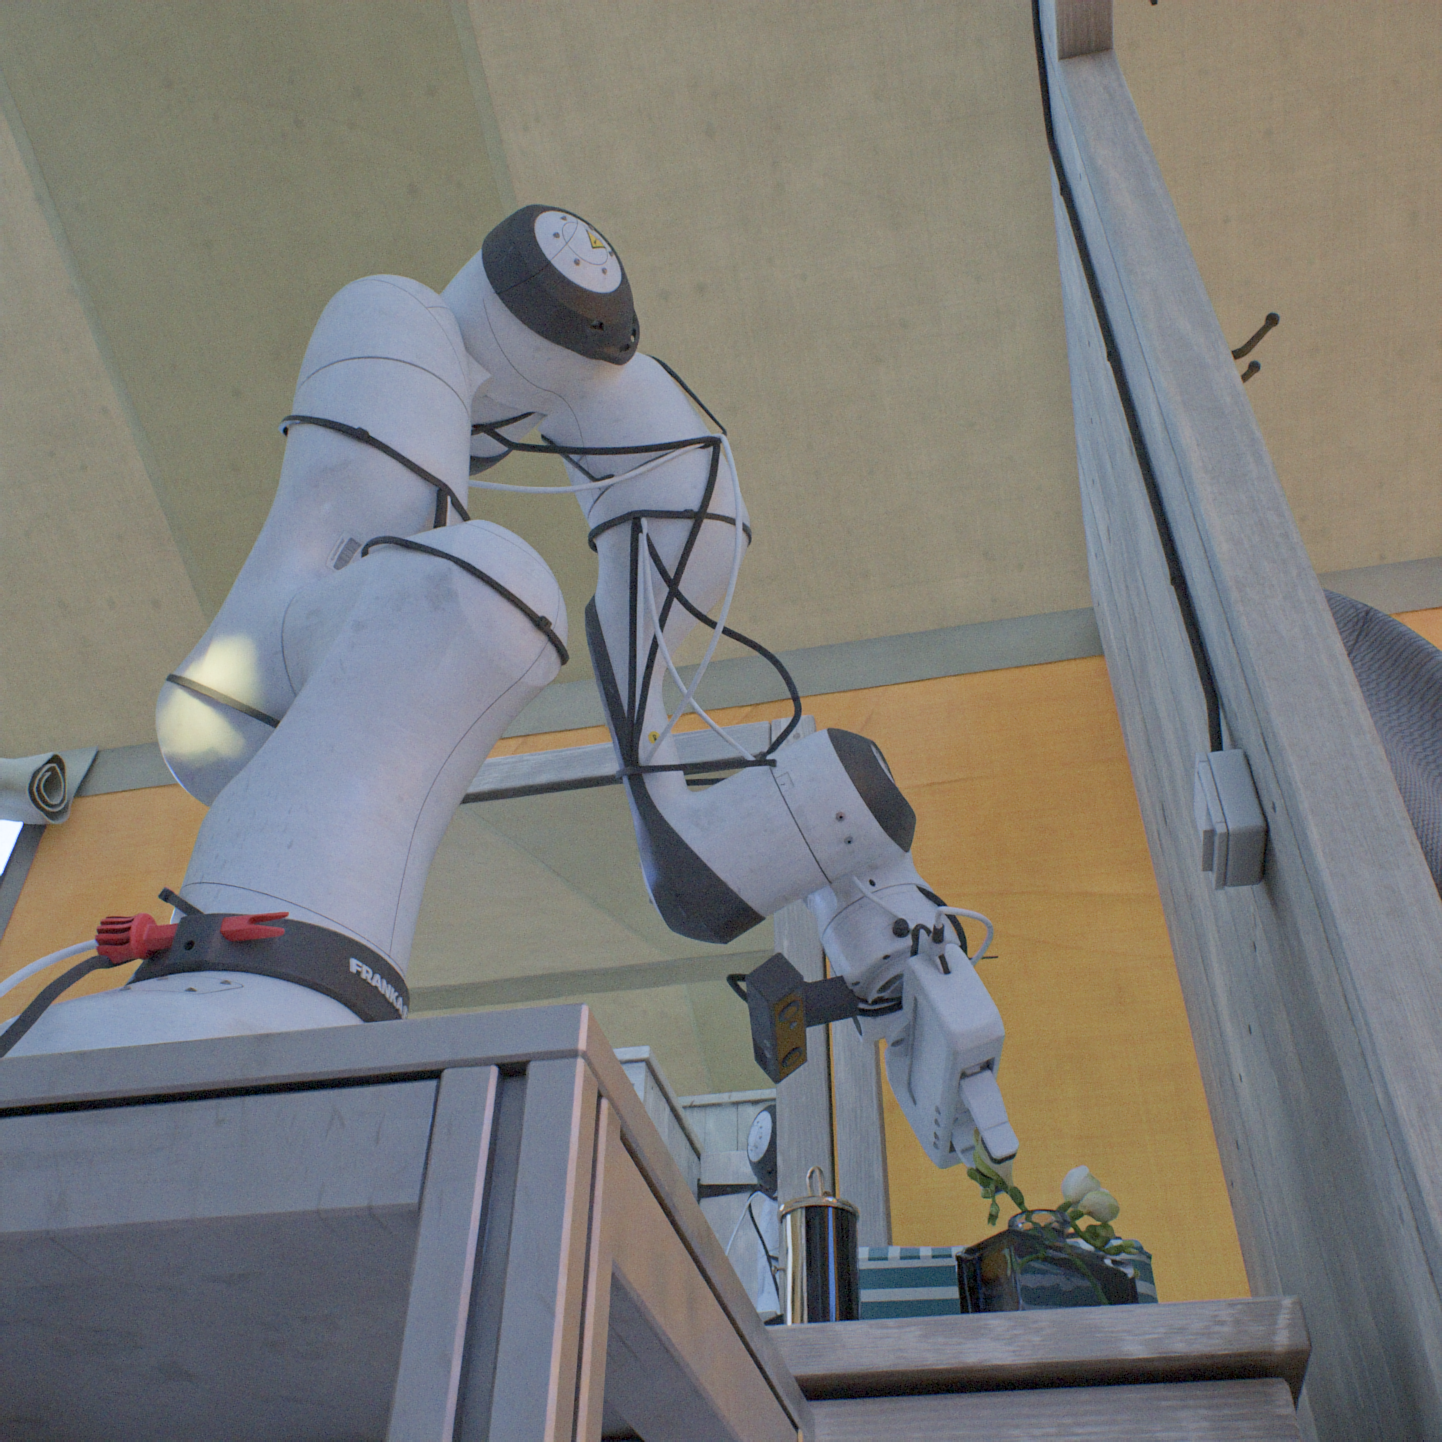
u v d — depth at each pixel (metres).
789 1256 0.878
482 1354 0.338
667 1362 0.450
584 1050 0.380
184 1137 0.390
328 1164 0.375
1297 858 0.795
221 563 1.938
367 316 0.877
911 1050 0.961
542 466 1.829
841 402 1.749
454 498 0.840
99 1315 0.540
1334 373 1.669
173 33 1.626
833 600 1.875
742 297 1.700
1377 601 1.744
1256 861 0.890
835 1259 0.866
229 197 1.706
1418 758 1.098
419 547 0.721
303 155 1.675
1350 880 0.743
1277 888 0.867
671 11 1.563
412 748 0.694
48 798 1.996
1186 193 1.590
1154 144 1.569
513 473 1.837
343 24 1.605
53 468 1.896
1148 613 1.283
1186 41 1.517
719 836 0.935
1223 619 0.918
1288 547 0.903
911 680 1.832
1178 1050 1.441
